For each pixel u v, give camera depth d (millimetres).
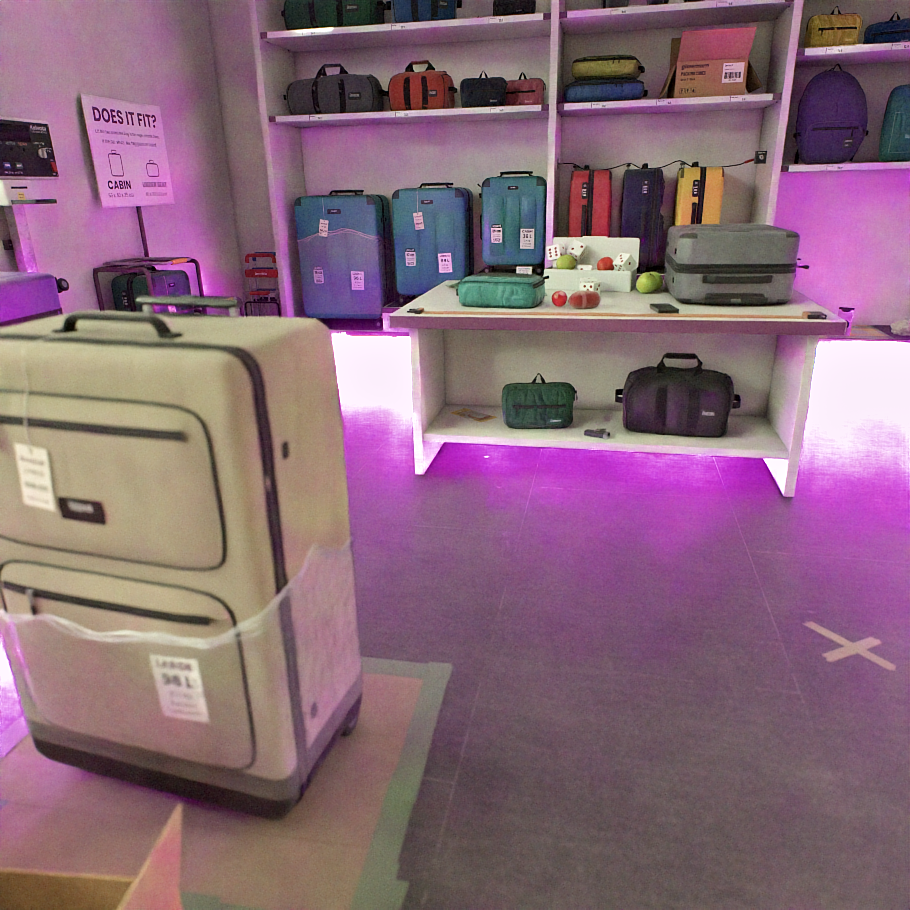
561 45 3731
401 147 4243
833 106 3442
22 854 1084
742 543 1949
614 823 1112
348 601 1204
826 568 1816
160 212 3859
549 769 1215
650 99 3523
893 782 1177
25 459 955
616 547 1942
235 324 1039
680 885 1013
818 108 3457
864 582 1751
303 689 1074
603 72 3581
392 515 2160
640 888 1010
